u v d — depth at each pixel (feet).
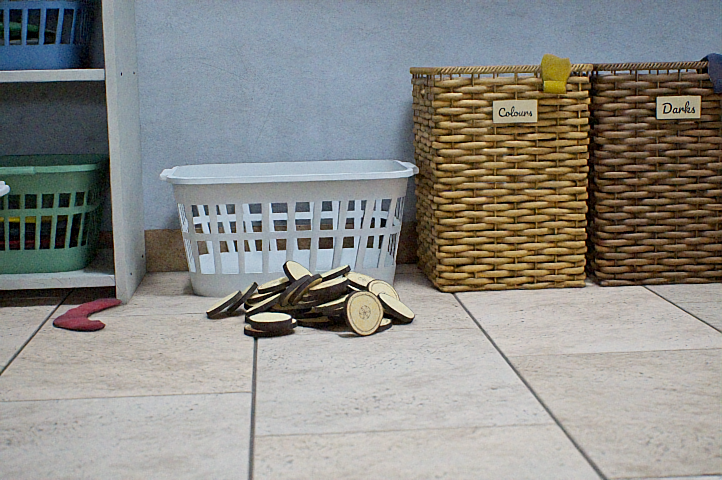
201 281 8.411
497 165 8.279
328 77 9.418
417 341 6.956
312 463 4.870
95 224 8.751
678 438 5.090
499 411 5.538
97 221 8.849
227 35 9.316
